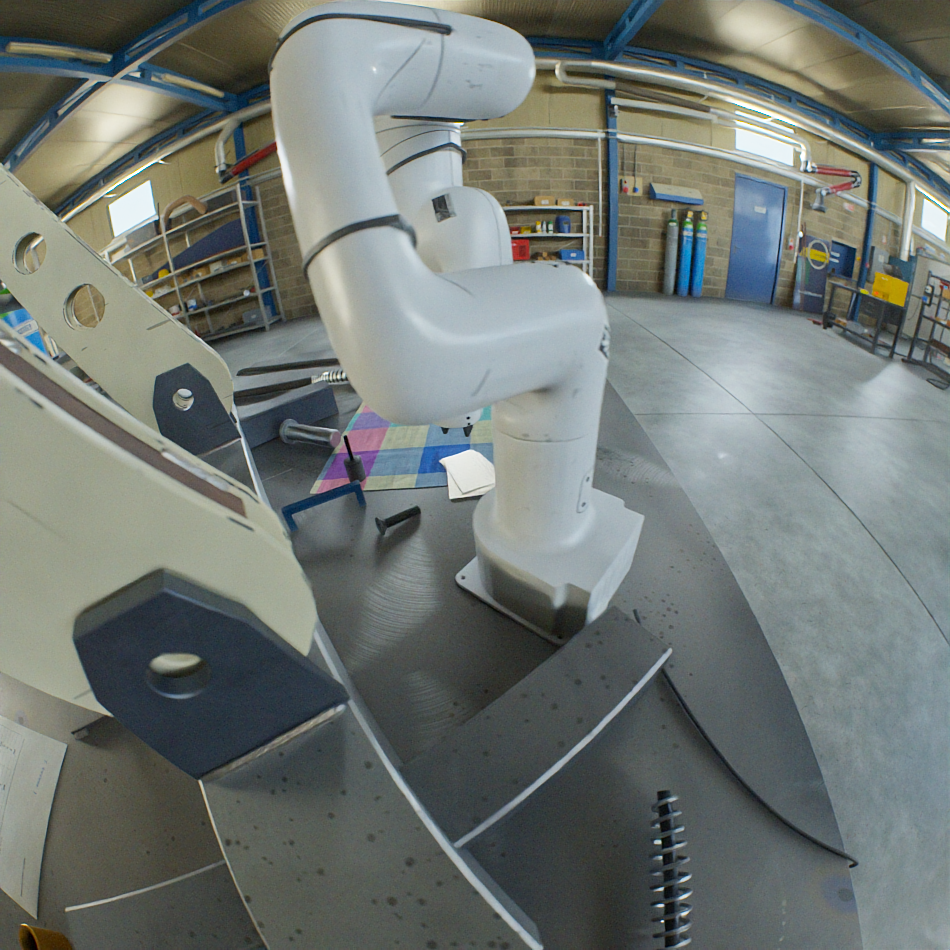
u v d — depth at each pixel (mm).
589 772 223
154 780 193
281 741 176
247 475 418
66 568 92
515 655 308
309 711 186
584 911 142
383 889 117
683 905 127
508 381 194
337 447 613
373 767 171
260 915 94
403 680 293
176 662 141
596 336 216
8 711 183
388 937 96
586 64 3477
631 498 463
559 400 235
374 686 289
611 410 659
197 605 120
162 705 121
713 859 153
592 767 225
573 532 305
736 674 264
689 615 320
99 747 200
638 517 326
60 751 178
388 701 278
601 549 300
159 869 131
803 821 151
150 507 112
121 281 311
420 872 125
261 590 159
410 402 173
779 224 5177
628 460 530
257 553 151
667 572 365
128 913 69
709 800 188
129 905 75
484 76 153
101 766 185
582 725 203
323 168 122
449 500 484
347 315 152
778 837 149
